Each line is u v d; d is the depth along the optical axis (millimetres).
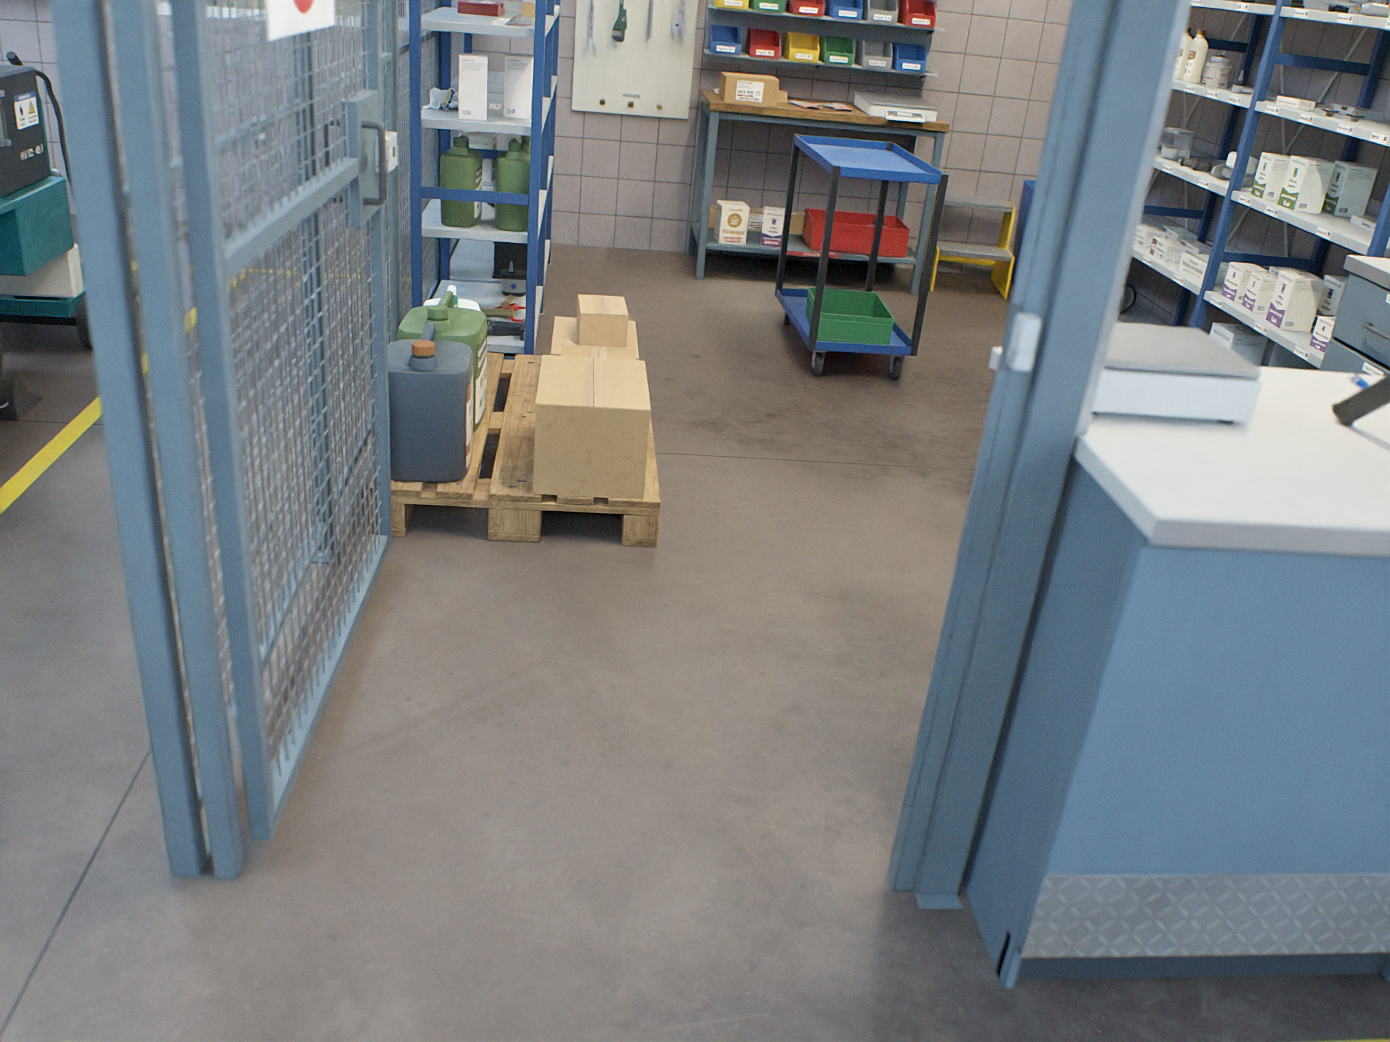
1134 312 5699
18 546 2974
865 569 3281
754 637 2902
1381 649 1661
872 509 3647
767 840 2238
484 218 4369
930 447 4167
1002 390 1706
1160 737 1703
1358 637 1648
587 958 1936
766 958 1970
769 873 2157
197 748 1889
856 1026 1856
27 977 1785
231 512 1766
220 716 1883
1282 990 1992
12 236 3483
